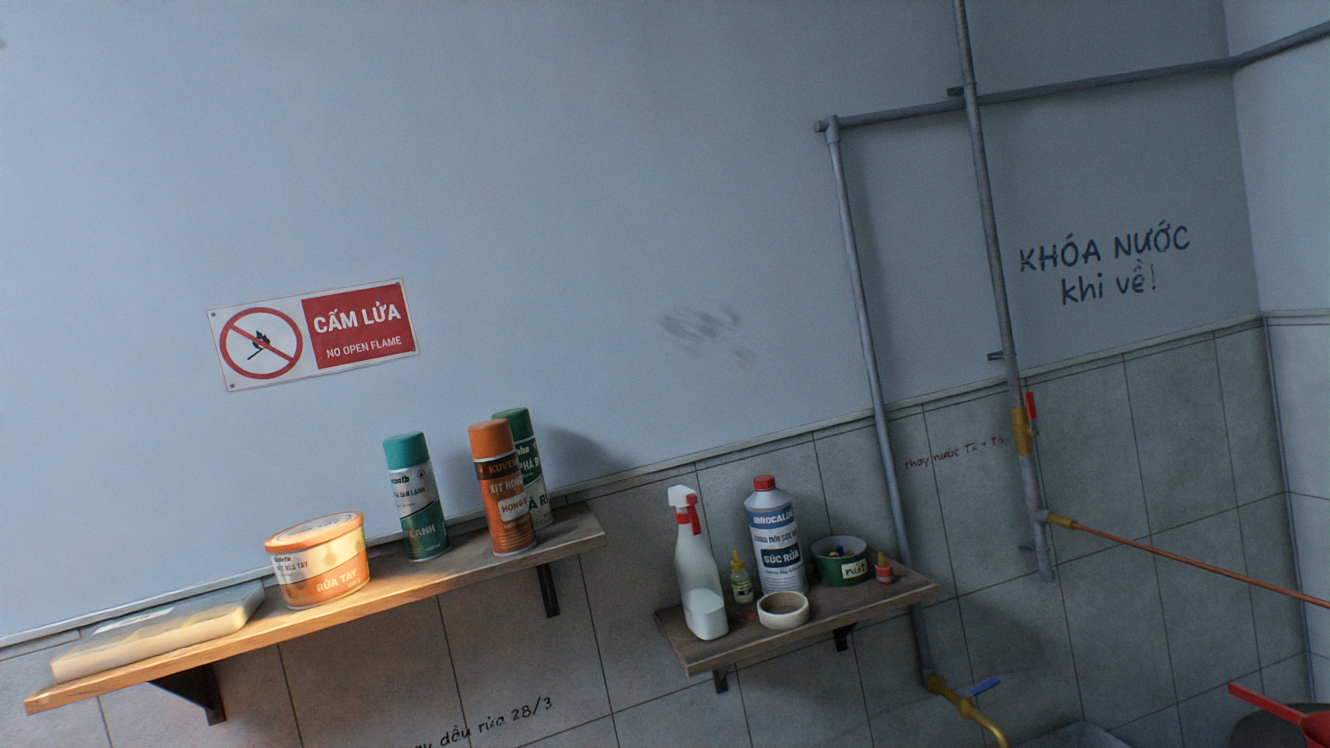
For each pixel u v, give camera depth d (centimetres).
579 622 115.1
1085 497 140.1
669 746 120.0
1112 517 142.0
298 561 88.6
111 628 89.1
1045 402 137.0
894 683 130.7
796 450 124.0
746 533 122.2
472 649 110.9
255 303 101.7
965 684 134.7
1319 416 143.7
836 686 127.7
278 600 95.9
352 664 106.5
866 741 129.7
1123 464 142.2
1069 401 138.3
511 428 101.9
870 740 129.9
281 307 102.6
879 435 126.5
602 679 116.5
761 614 106.1
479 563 93.3
